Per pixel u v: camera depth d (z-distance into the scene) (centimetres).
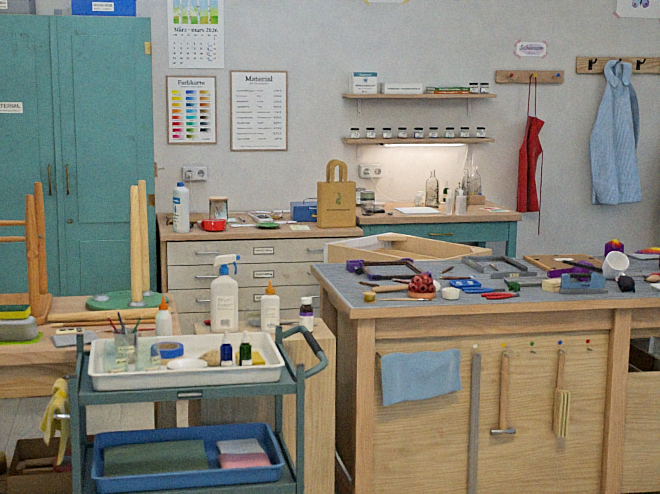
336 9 565.6
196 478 291.9
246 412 337.7
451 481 364.4
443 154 592.4
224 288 341.0
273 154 573.3
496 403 362.4
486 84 578.0
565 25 592.5
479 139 577.1
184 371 284.5
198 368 290.0
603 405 370.6
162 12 548.1
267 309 341.7
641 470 378.4
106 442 320.0
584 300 354.0
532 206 595.5
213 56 557.1
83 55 496.7
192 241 501.9
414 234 540.0
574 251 619.1
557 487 373.0
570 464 372.4
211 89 559.5
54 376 327.8
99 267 516.4
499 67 589.5
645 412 374.4
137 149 510.0
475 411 358.7
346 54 571.1
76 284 516.2
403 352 352.1
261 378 290.4
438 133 589.5
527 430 366.6
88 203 509.7
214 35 555.2
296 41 564.5
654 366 405.5
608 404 368.2
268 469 295.4
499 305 348.0
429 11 575.8
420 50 578.8
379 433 355.8
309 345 308.8
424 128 587.4
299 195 580.3
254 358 302.7
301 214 539.2
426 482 362.6
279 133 571.0
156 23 548.5
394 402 347.6
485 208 566.0
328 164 522.6
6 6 491.1
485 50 586.1
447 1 576.7
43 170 503.1
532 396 364.6
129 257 518.4
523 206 591.8
